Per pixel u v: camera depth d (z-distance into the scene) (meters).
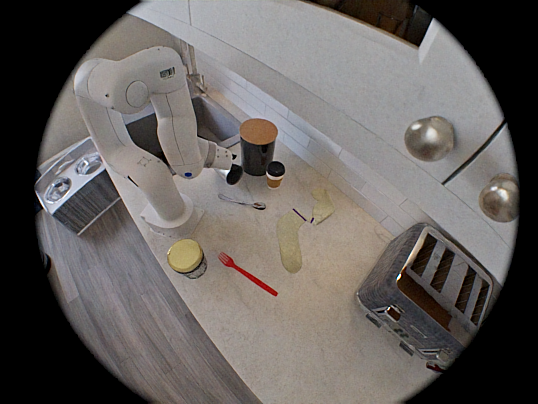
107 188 1.690
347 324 0.556
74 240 1.419
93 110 0.356
